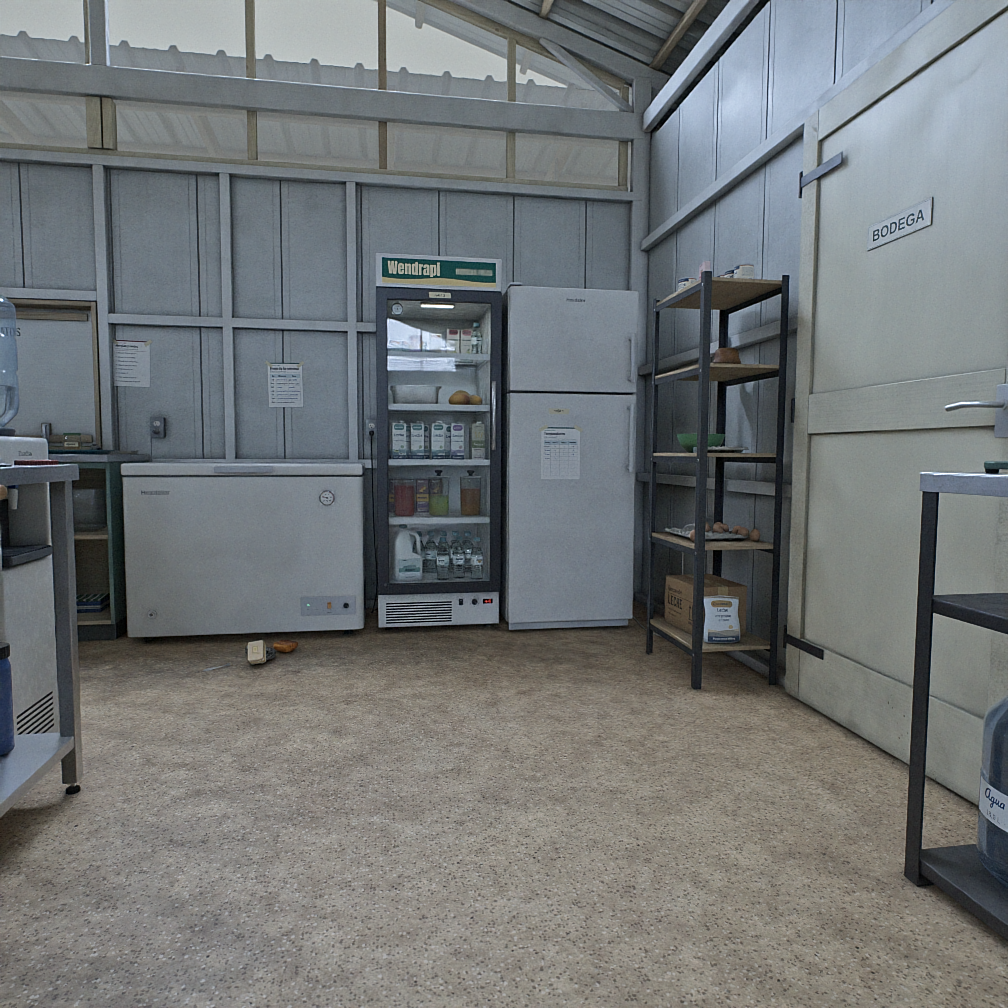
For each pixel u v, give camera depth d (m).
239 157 4.815
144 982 1.195
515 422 3.429
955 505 1.865
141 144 4.706
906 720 2.027
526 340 3.409
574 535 3.519
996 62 1.731
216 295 3.872
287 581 3.353
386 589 3.462
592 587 3.554
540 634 3.503
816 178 2.426
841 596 2.332
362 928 1.333
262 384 3.945
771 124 2.872
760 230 2.960
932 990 1.185
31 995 1.165
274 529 3.326
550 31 4.023
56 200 3.708
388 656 3.113
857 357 2.245
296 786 1.898
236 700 2.552
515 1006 1.147
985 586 1.773
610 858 1.567
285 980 1.201
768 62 2.895
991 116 1.747
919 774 1.463
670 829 1.689
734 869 1.528
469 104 3.971
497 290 3.453
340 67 3.941
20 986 1.184
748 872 1.517
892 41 2.123
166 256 3.816
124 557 3.445
